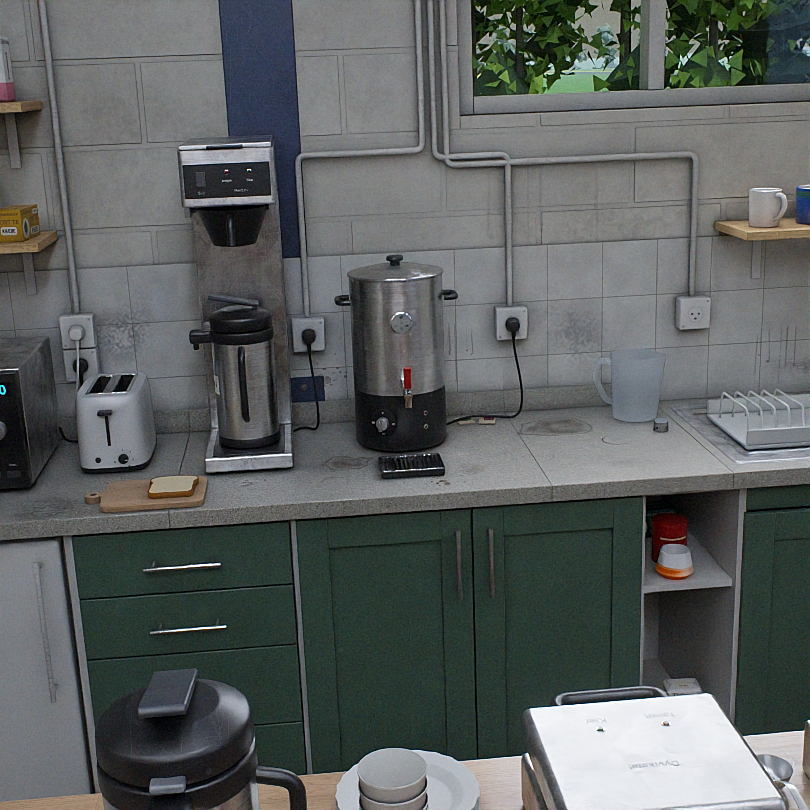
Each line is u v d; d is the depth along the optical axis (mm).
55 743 2702
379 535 2630
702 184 3100
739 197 3122
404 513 2625
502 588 2695
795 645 2821
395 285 2753
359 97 2955
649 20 3033
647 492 2644
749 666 2815
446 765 1514
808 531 2734
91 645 2633
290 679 2704
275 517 2572
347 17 2900
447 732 2782
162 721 1080
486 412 3187
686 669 3187
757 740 1601
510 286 3098
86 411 2764
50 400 2952
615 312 3163
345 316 3093
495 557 2672
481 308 3124
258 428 2792
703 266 3153
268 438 2813
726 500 2798
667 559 2787
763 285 3184
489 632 2722
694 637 3102
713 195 3111
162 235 2999
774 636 2808
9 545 2568
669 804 1248
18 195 2937
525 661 2760
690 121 3055
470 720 2779
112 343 3052
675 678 3292
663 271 3146
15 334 3021
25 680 2652
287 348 2950
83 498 2647
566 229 3097
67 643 2640
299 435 3053
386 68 2942
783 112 3071
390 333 2785
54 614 2617
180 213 2988
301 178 2974
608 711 1434
